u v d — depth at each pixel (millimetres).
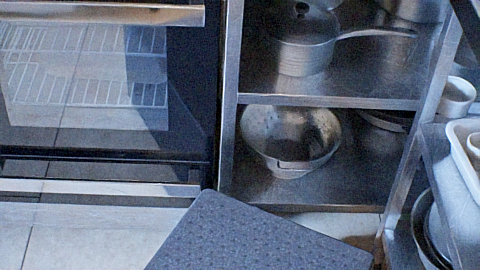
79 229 1726
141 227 1660
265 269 1292
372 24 1576
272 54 1392
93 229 1729
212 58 1298
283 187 1639
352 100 1374
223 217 1382
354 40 1521
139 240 1714
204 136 1445
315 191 1636
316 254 1326
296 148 1717
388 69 1448
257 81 1387
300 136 1778
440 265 1378
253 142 1688
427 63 1475
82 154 1478
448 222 1136
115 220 1640
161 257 1297
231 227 1364
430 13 1571
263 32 1396
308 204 1604
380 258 1645
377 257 1642
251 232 1357
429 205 1496
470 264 1070
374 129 1817
